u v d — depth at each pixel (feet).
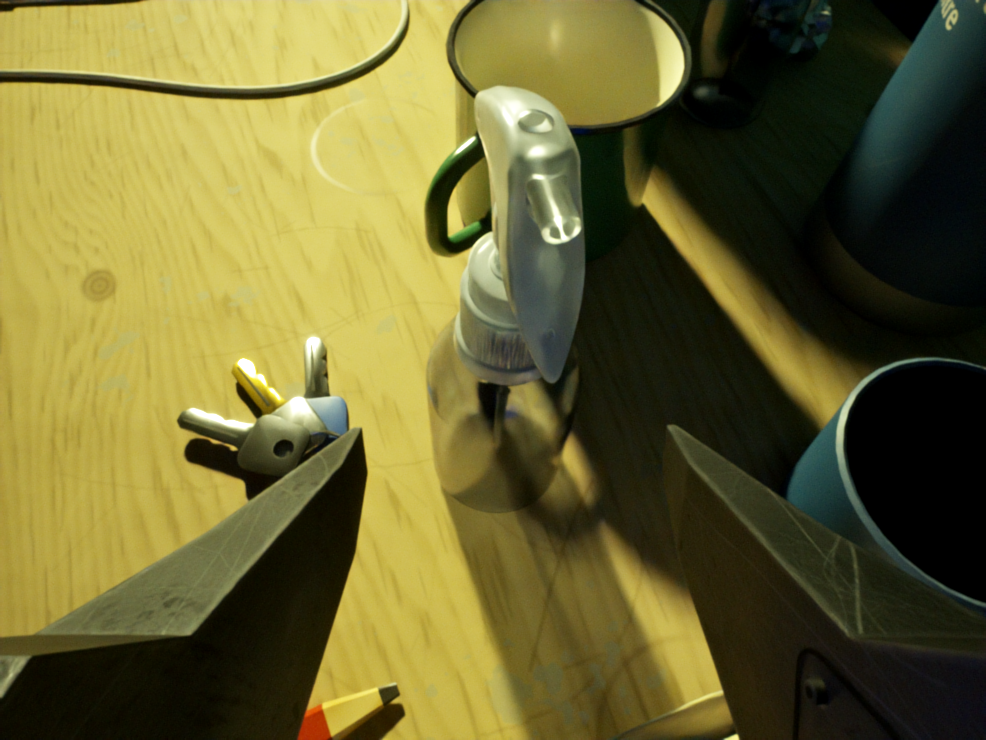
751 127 1.215
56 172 1.099
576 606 0.791
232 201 1.082
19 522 0.815
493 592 0.796
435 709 0.732
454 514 0.841
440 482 0.861
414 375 0.936
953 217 0.822
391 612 0.780
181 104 1.189
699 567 0.353
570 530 0.836
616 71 1.015
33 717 0.169
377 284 1.011
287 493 0.331
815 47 1.269
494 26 0.952
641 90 0.993
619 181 0.900
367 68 1.256
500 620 0.780
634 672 0.758
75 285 0.990
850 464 0.880
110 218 1.055
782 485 0.854
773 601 0.278
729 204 1.119
